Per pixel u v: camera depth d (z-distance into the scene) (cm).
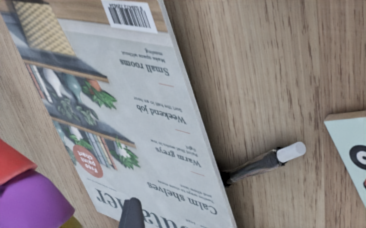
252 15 34.7
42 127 60.4
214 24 37.0
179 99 40.8
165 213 53.5
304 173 40.9
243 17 35.2
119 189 56.7
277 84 37.1
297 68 35.3
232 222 46.8
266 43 35.5
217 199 45.8
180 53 40.6
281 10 33.2
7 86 59.5
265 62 36.5
